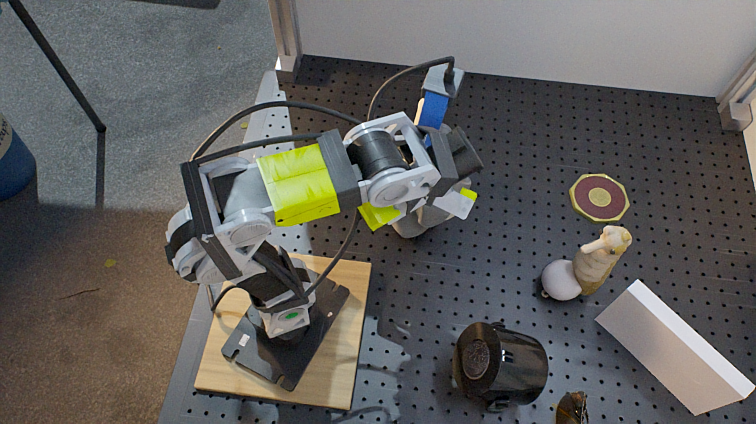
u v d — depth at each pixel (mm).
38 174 1909
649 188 1047
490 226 1007
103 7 2285
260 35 2222
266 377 858
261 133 1100
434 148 623
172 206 1855
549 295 948
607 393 872
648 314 809
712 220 1016
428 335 912
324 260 960
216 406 857
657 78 1126
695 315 932
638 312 826
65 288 1717
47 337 1646
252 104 2059
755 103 1081
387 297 942
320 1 1071
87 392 1574
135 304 1695
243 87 2097
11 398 1565
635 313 833
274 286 701
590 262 836
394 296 943
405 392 869
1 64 2137
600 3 994
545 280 915
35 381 1587
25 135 1984
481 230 1003
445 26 1082
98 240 1794
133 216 1836
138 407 1555
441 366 888
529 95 1150
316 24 1122
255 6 2298
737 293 957
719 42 1033
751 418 857
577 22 1035
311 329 893
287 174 576
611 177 1058
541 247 988
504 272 965
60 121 2014
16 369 1602
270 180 571
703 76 1107
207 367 873
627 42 1059
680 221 1015
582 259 849
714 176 1061
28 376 1593
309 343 883
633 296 814
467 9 1041
